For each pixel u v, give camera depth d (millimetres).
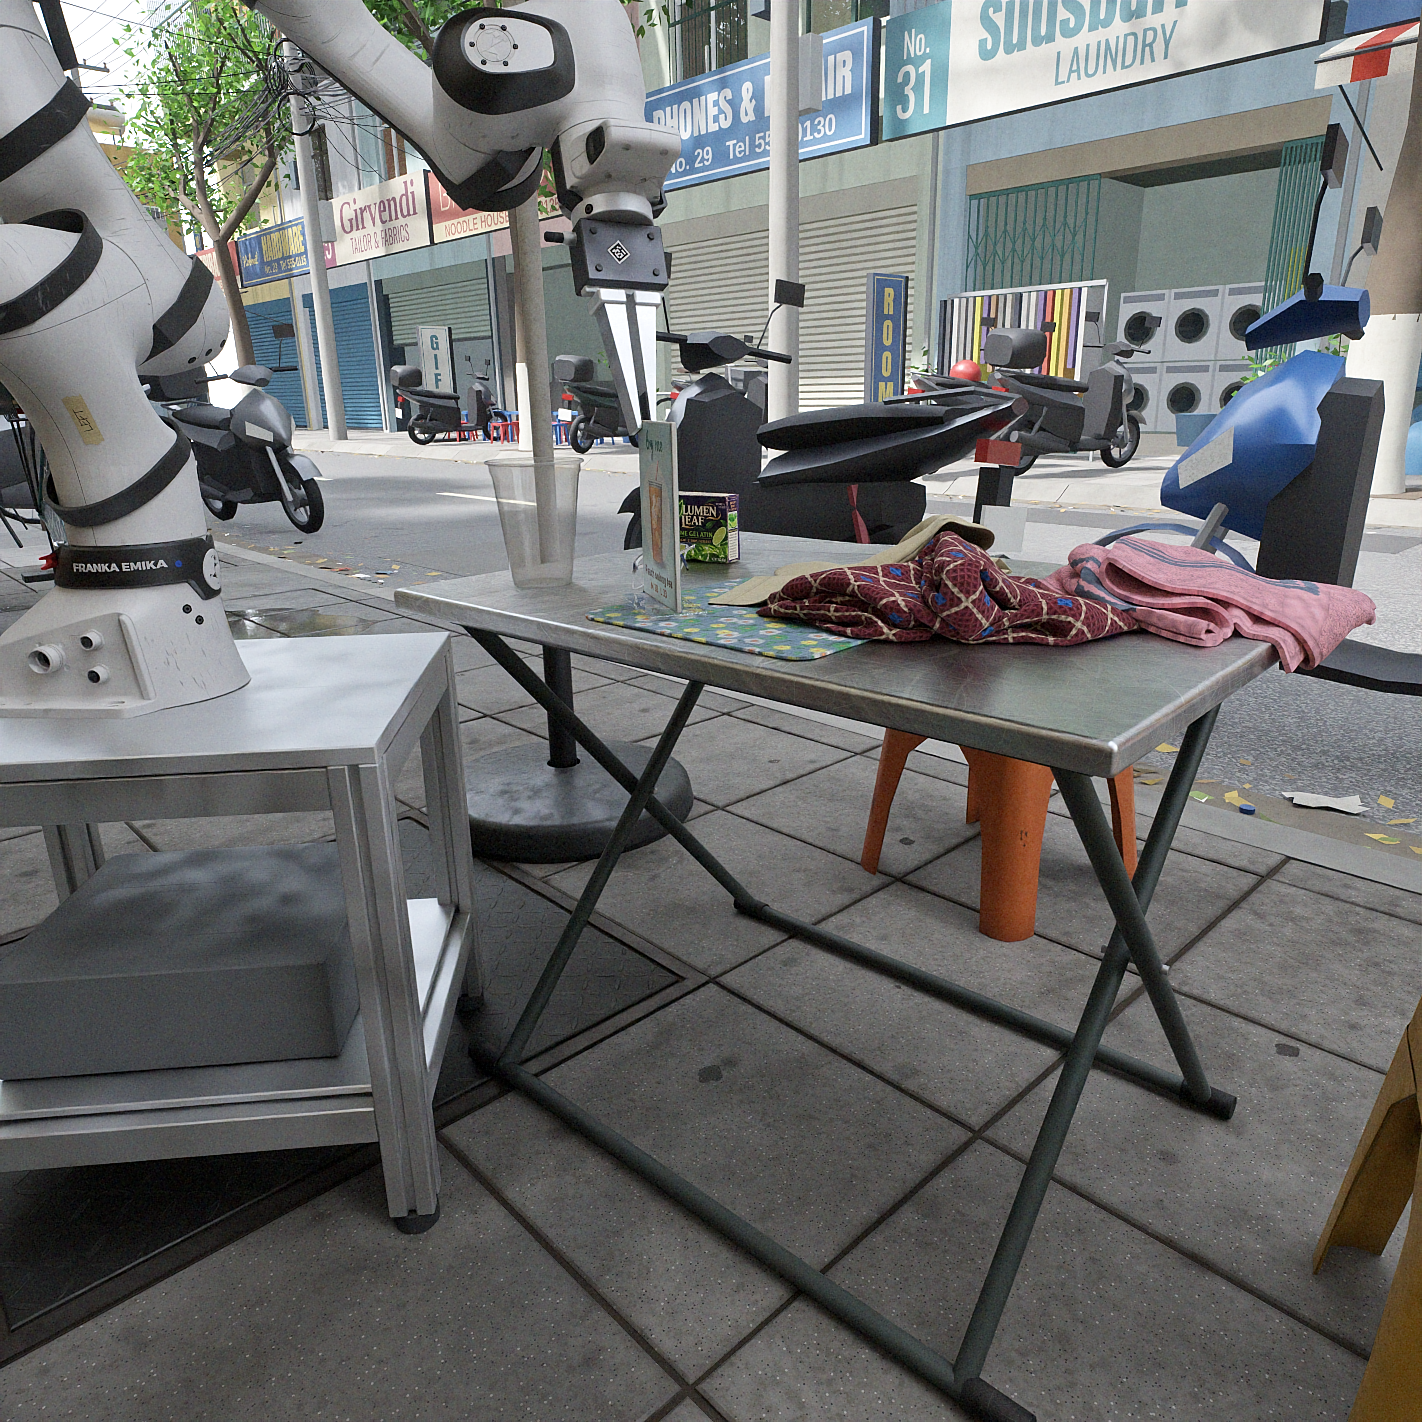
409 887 1576
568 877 1600
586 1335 823
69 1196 976
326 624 3411
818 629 785
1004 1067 1137
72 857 1148
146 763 771
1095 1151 1012
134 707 862
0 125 771
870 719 637
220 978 899
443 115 841
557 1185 982
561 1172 998
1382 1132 835
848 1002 1261
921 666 686
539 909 1502
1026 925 1393
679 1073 1138
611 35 837
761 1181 981
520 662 1061
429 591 980
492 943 1411
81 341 779
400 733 881
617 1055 1171
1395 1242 898
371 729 820
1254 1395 764
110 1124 870
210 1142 877
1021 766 1349
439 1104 1095
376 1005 851
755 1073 1135
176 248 885
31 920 1498
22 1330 837
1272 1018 1216
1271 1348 801
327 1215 950
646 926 1449
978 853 1656
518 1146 1034
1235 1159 997
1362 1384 660
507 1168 1005
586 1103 1094
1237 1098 1082
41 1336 832
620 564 1111
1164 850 855
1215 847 1660
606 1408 763
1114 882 706
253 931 957
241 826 1816
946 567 717
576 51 830
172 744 793
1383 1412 626
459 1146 1036
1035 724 565
